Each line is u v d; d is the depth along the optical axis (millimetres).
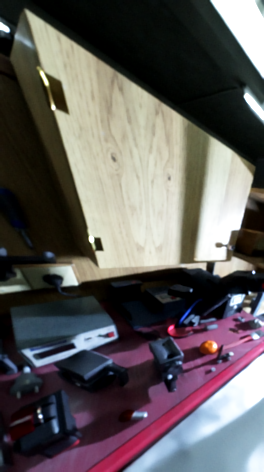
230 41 1209
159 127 300
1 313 445
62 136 236
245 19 617
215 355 497
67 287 512
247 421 361
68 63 208
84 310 444
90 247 355
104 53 1805
